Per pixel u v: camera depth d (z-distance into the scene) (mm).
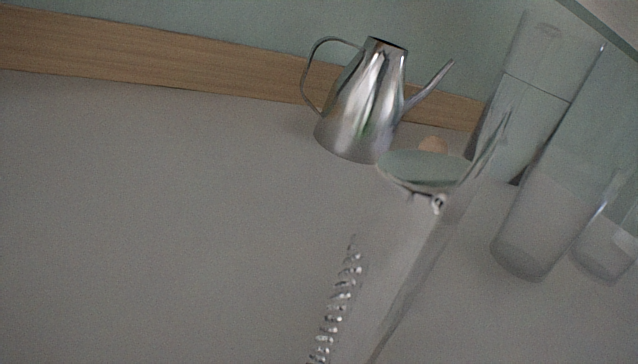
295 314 200
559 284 317
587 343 253
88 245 192
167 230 223
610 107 1031
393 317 114
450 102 641
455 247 316
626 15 824
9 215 189
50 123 280
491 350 220
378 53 371
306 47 515
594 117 1012
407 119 617
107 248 195
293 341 184
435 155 115
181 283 193
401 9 547
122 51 377
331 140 399
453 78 671
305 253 247
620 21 826
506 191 487
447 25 600
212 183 283
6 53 327
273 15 470
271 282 215
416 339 210
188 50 409
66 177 232
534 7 668
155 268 195
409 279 95
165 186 261
